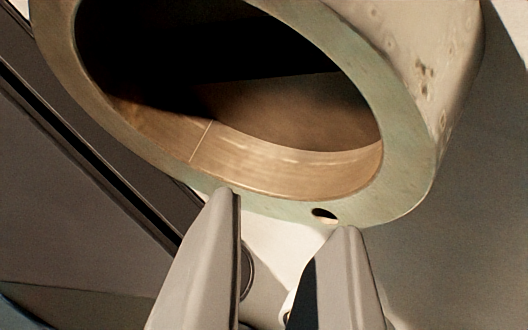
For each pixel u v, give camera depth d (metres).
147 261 0.267
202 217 0.140
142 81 0.193
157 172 0.255
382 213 0.179
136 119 0.191
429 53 0.151
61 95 0.236
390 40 0.145
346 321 0.136
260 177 0.193
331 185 0.184
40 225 0.279
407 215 0.230
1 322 0.443
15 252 0.307
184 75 0.194
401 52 0.146
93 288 0.302
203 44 0.197
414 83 0.148
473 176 0.207
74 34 0.174
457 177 0.209
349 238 0.145
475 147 0.198
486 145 0.196
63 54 0.180
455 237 0.229
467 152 0.201
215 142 0.196
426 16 0.151
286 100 0.183
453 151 0.203
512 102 0.183
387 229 0.238
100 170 0.270
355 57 0.146
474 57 0.165
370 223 0.183
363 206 0.179
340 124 0.182
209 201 0.141
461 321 0.261
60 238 0.280
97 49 0.183
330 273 0.145
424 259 0.243
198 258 0.132
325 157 0.190
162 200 0.256
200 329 0.123
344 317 0.137
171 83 0.194
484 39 0.169
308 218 0.191
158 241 0.254
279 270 0.281
